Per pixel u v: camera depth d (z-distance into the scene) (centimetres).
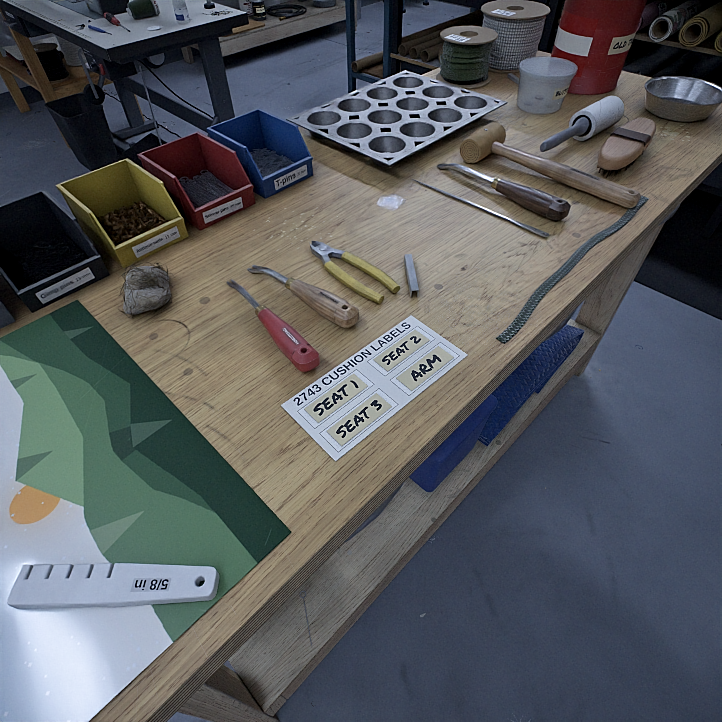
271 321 55.0
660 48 229.6
